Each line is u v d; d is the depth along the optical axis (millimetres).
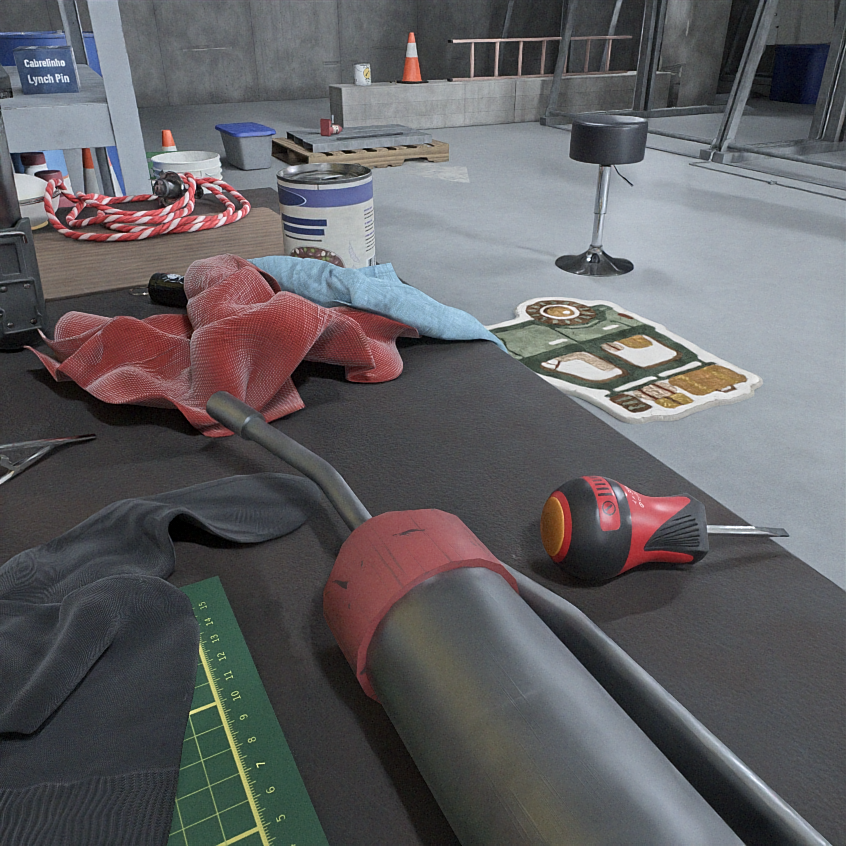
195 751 234
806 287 3281
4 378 481
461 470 383
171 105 9720
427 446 404
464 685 195
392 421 429
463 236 4047
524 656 198
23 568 304
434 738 194
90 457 395
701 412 2267
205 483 368
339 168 614
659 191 5030
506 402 449
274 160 6141
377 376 472
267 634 282
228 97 9977
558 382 2416
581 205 4678
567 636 255
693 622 287
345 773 231
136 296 619
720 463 2012
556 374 2472
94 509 354
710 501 358
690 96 8938
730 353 2655
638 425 2197
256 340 417
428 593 221
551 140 7024
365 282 491
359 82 7329
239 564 318
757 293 3215
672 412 2236
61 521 346
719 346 2710
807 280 3366
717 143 5988
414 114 7568
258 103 9969
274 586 306
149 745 232
